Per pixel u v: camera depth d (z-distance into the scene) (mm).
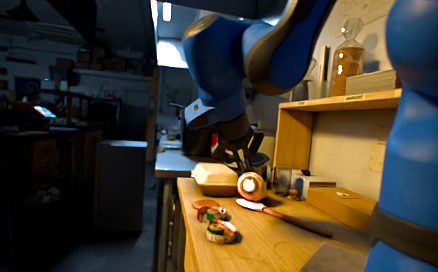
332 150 968
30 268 1639
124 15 5762
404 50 210
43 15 6169
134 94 8502
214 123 500
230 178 793
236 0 1886
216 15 390
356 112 858
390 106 677
